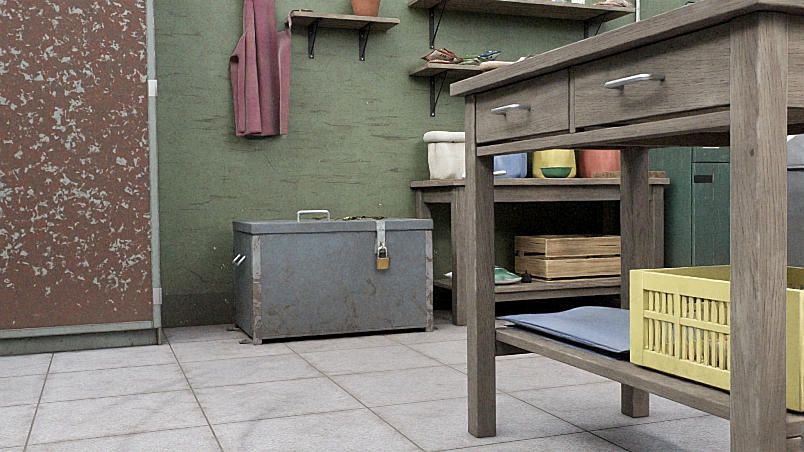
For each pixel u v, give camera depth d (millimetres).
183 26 3421
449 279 3845
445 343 2984
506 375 2437
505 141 1835
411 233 3205
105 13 2904
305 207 3631
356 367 2579
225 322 3517
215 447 1762
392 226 3169
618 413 1998
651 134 1221
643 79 1182
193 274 3463
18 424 1967
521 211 4025
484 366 1804
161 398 2206
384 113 3753
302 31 3605
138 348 2961
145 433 1876
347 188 3699
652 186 3733
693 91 1130
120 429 1911
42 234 2849
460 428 1883
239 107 3424
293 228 3027
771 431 1037
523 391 2234
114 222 2933
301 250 3047
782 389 1042
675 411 2011
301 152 3618
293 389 2290
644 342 1381
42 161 2843
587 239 3696
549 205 4082
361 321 3140
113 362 2709
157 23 3384
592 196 3623
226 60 3489
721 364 1217
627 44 1233
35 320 2849
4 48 2791
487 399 1809
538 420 1943
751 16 1022
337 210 3684
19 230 2823
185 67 3429
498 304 3993
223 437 1836
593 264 3711
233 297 3526
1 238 2803
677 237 3766
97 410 2088
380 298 3165
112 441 1817
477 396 1800
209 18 3459
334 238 3092
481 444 1760
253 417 2001
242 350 2895
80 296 2899
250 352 2855
